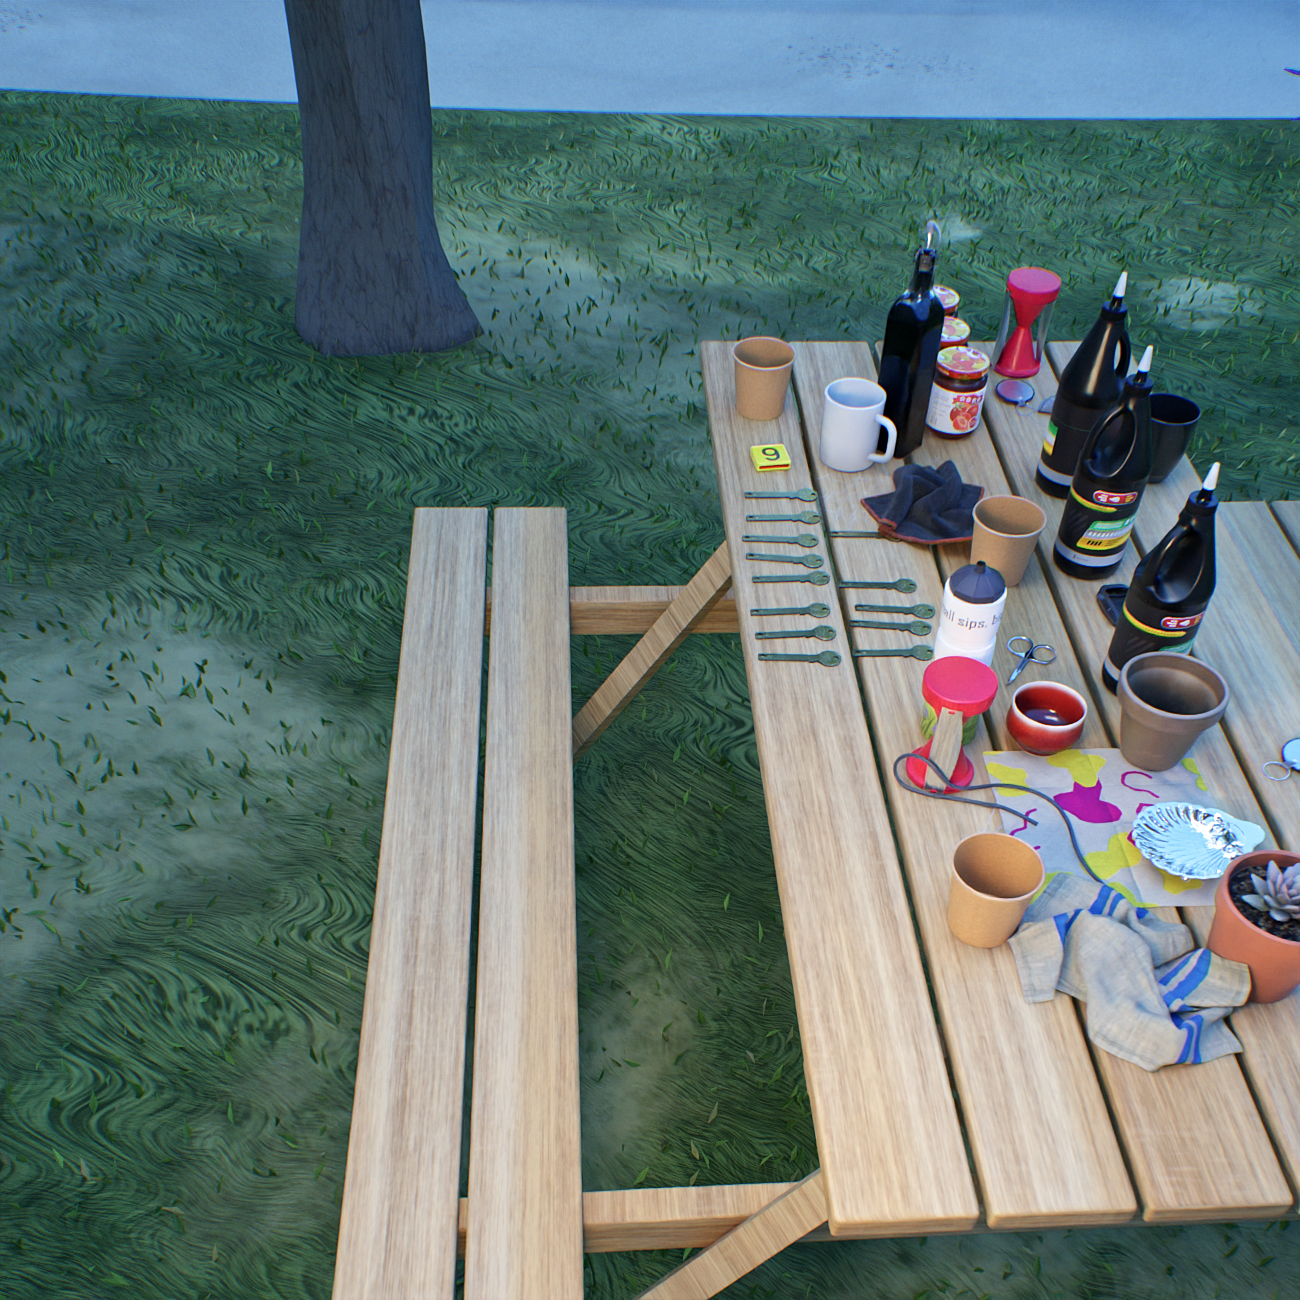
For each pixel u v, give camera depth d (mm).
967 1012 1309
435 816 1849
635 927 2322
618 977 2250
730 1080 2127
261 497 3093
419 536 2264
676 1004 2219
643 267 3913
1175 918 1399
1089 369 1766
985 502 1738
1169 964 1357
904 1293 1911
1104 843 1462
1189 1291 1934
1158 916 1400
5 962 2216
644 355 3591
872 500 1866
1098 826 1479
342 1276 1415
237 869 2367
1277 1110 1252
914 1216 1166
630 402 3435
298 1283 1882
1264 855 1316
